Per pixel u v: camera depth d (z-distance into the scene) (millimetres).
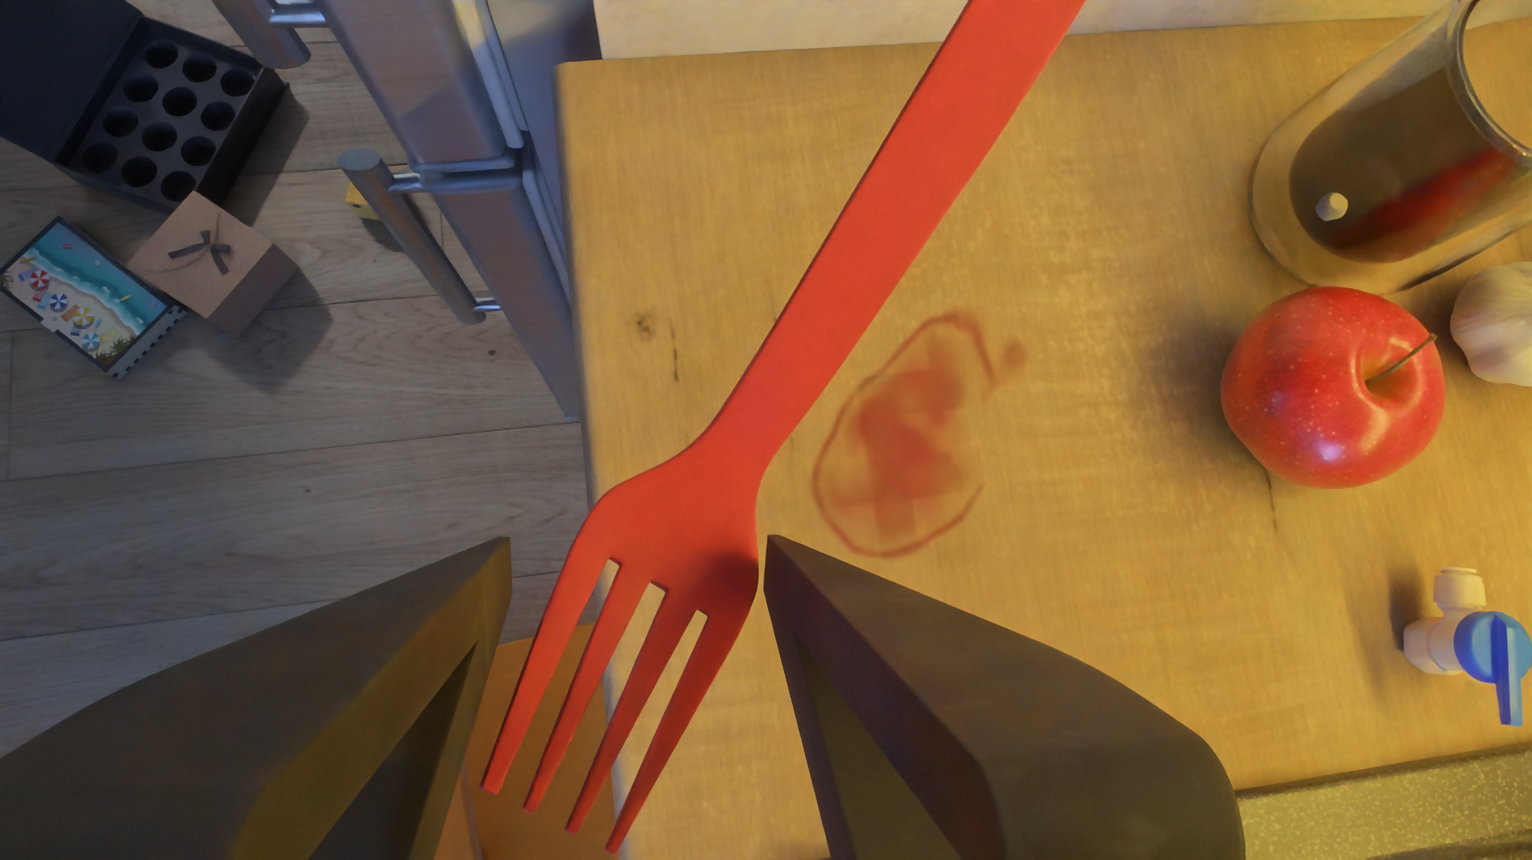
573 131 391
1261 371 350
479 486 1236
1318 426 339
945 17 402
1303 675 376
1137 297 403
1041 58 150
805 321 144
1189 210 414
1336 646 380
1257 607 380
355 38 405
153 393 1217
